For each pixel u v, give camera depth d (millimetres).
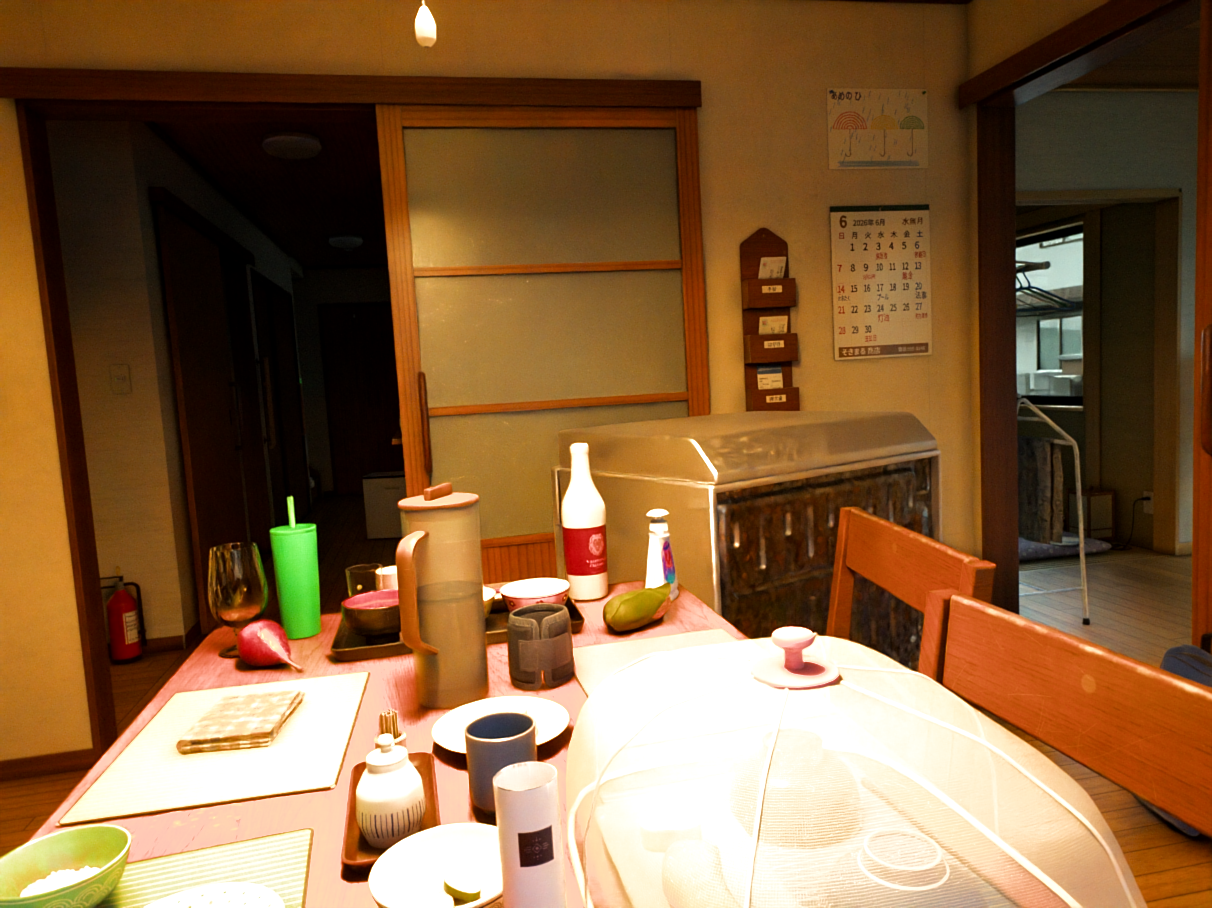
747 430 1789
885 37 2918
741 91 2829
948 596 871
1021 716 760
